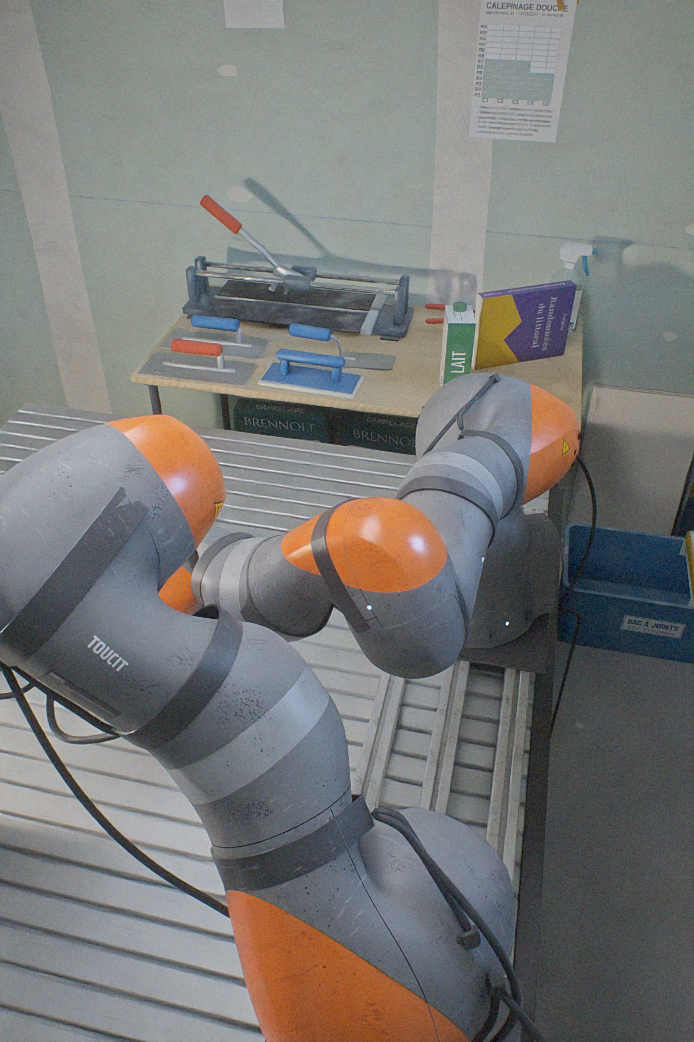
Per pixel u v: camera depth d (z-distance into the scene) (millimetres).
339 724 652
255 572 992
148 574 600
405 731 1336
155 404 2135
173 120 2199
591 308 2267
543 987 1702
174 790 1266
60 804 1234
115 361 2729
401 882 640
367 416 2502
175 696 582
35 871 1155
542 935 1782
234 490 1820
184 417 2811
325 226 2288
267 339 2199
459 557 1001
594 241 2155
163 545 606
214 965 1061
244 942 621
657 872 1890
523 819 1219
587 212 2114
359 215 2248
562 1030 1641
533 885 1146
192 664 589
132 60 2127
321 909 592
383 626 895
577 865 1902
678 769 2098
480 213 2174
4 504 560
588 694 2278
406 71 2003
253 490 1820
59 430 1998
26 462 593
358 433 2509
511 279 2266
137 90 2171
